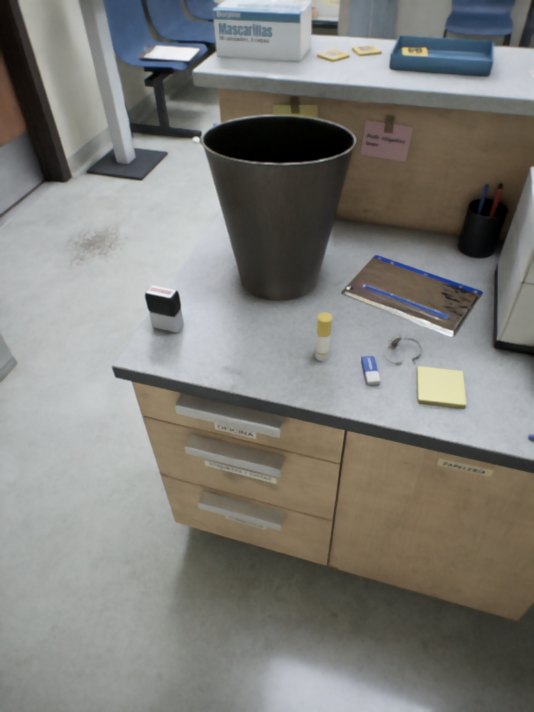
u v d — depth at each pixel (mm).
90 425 1781
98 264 2440
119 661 1274
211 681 1240
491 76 987
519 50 1094
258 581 1402
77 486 1616
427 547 1106
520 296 868
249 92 1140
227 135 979
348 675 1243
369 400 878
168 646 1295
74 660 1277
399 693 1216
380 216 1251
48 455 1699
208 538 1490
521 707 1192
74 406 1841
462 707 1194
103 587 1399
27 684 1243
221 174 899
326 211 939
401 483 974
